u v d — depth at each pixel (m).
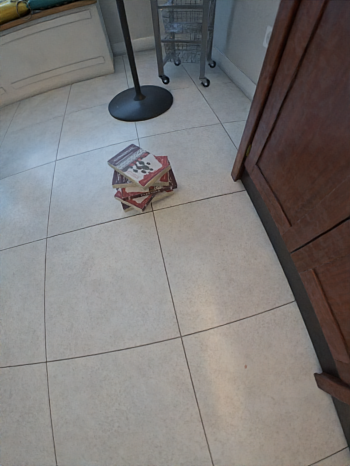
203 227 0.638
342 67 0.218
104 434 0.396
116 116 0.917
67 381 0.452
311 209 0.372
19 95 1.126
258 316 0.511
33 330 0.513
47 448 0.376
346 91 0.226
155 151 0.804
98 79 1.179
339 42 0.207
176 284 0.562
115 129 0.893
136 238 0.632
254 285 0.549
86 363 0.474
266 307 0.520
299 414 0.395
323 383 0.392
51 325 0.519
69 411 0.419
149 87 1.022
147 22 1.203
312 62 0.261
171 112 0.931
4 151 0.899
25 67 0.991
